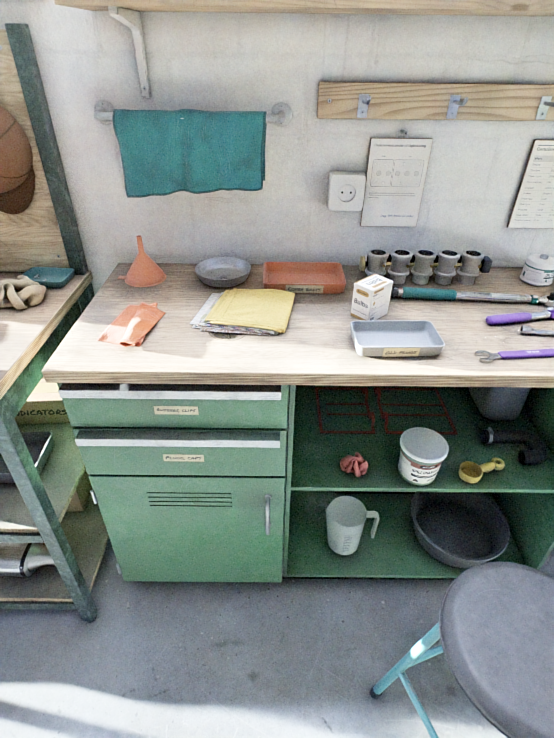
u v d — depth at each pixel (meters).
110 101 1.015
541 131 1.047
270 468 1.026
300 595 1.383
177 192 1.129
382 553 1.377
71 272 1.177
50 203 1.112
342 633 1.295
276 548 1.209
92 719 1.126
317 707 1.151
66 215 1.118
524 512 1.361
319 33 0.942
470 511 1.497
